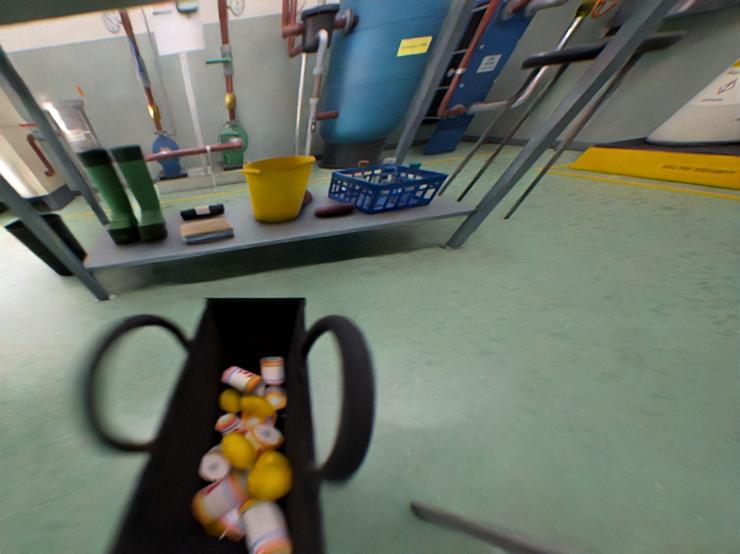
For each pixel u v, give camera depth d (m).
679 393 0.474
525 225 1.042
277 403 0.480
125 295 0.970
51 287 1.090
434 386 0.540
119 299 0.953
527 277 0.784
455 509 0.383
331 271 0.937
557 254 0.860
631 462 0.403
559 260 0.833
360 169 1.032
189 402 0.295
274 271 0.984
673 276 0.716
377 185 0.813
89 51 1.751
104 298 0.944
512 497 0.386
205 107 2.102
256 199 0.894
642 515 0.356
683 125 1.184
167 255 0.830
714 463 0.390
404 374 0.571
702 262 0.747
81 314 0.903
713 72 1.293
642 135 1.536
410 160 2.144
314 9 1.375
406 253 0.977
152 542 0.216
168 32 1.408
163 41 1.434
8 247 1.566
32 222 0.651
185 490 0.299
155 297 0.935
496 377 0.540
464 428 0.469
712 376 0.491
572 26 1.554
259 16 1.718
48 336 0.826
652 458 0.404
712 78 1.299
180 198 2.025
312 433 0.208
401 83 1.650
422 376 0.562
